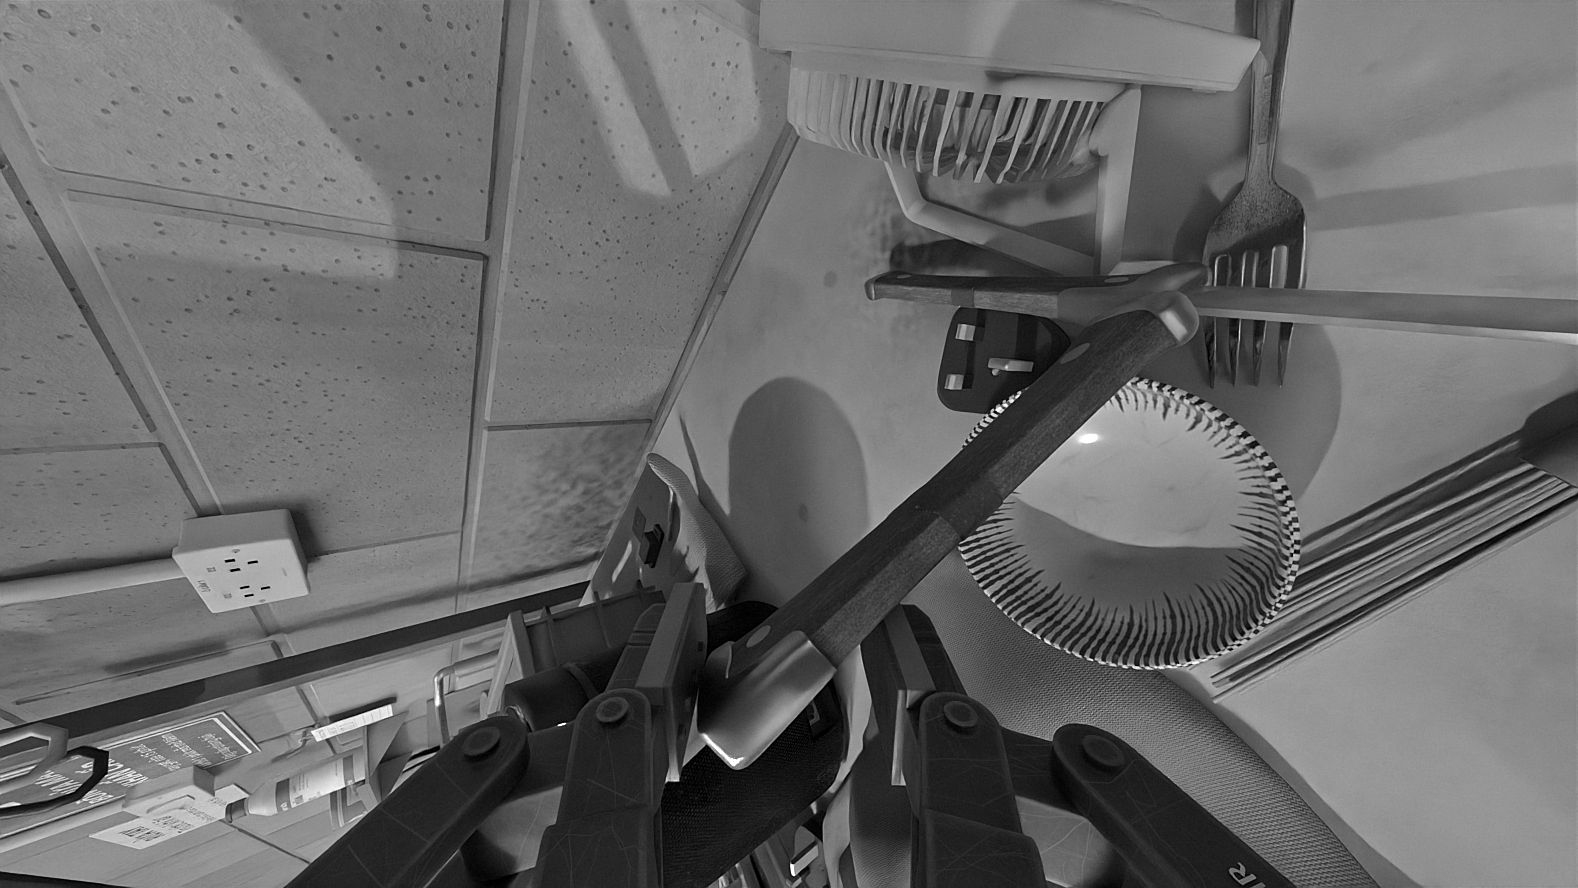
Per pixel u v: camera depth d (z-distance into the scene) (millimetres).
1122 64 120
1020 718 203
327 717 861
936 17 109
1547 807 130
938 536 100
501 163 319
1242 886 53
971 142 164
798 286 339
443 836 60
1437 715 142
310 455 421
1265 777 168
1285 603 162
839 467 322
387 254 326
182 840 1003
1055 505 214
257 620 564
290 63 240
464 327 393
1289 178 157
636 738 73
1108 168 145
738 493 417
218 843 1119
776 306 359
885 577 99
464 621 702
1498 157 128
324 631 643
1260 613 138
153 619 489
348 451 436
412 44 255
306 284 318
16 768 579
